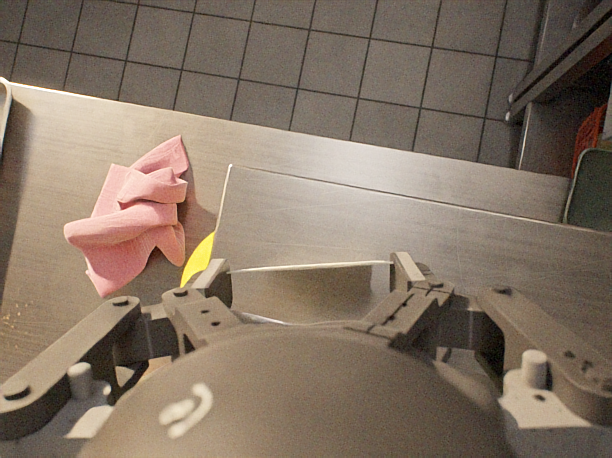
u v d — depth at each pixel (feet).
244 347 0.194
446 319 0.453
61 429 0.308
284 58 4.642
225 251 0.951
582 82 3.734
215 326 0.361
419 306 0.379
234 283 0.944
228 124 1.719
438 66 4.482
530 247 0.892
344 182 1.661
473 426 0.175
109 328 0.405
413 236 0.915
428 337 0.395
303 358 0.181
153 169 1.702
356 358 0.186
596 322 0.871
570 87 3.788
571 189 1.521
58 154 1.779
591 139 3.396
